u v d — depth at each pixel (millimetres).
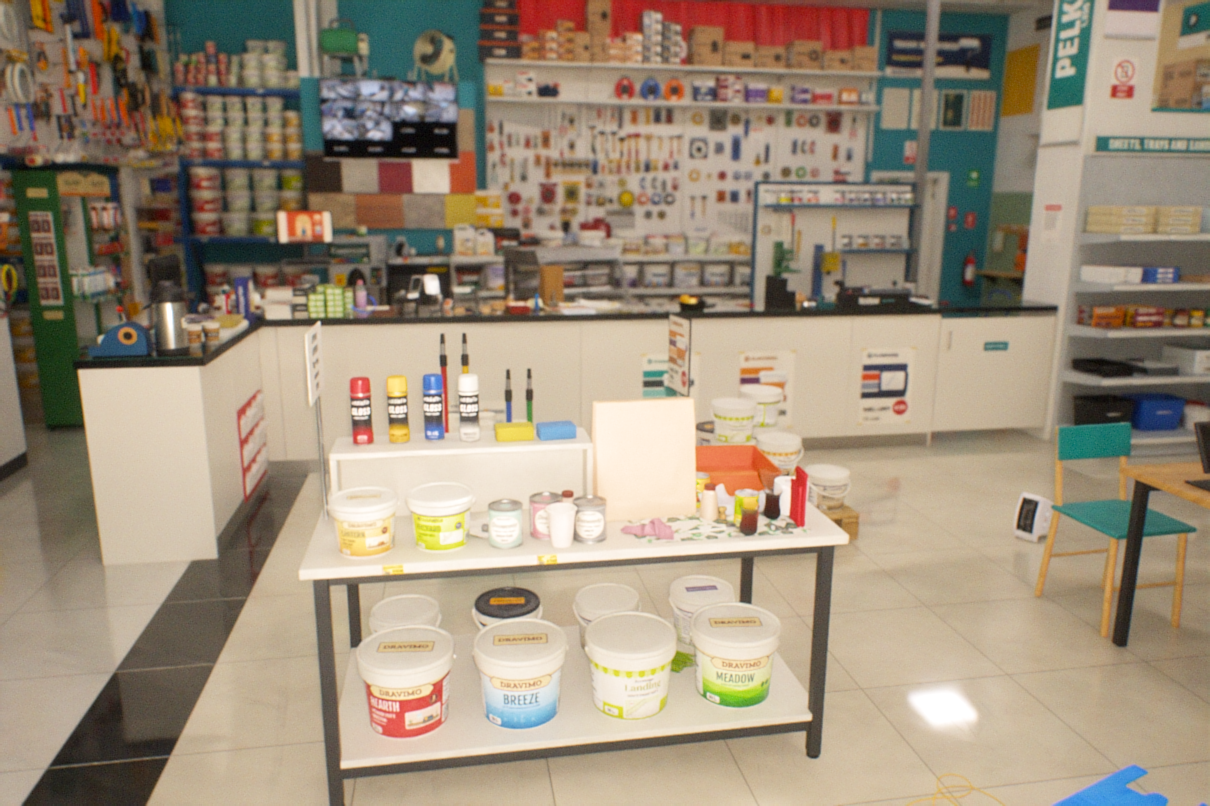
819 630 2785
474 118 9889
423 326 5779
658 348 6094
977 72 11947
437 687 2713
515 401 5998
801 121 11587
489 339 5874
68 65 6683
